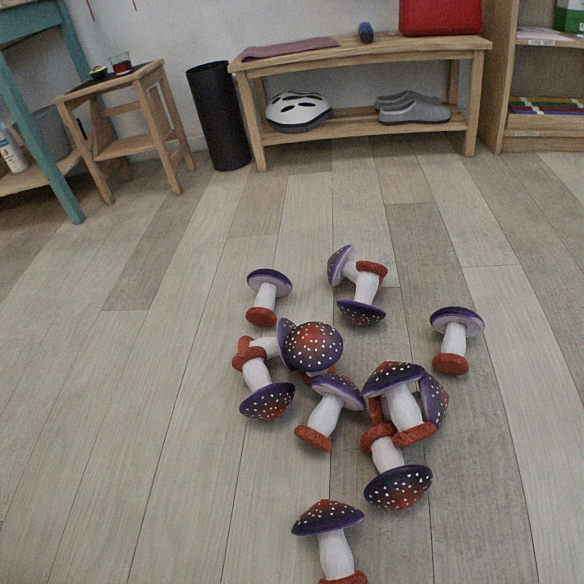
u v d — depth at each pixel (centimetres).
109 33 133.0
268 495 58.3
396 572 46.0
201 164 159.2
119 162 153.7
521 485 50.5
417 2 99.2
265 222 116.5
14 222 160.3
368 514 53.2
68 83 149.7
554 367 63.8
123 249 120.8
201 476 62.5
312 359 63.3
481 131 135.0
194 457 65.4
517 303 76.8
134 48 137.9
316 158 143.5
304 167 139.4
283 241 107.8
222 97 127.4
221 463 63.8
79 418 75.2
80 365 86.5
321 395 68.0
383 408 60.3
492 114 121.2
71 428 73.5
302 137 130.6
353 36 121.6
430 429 51.6
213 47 136.7
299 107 128.6
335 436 64.1
